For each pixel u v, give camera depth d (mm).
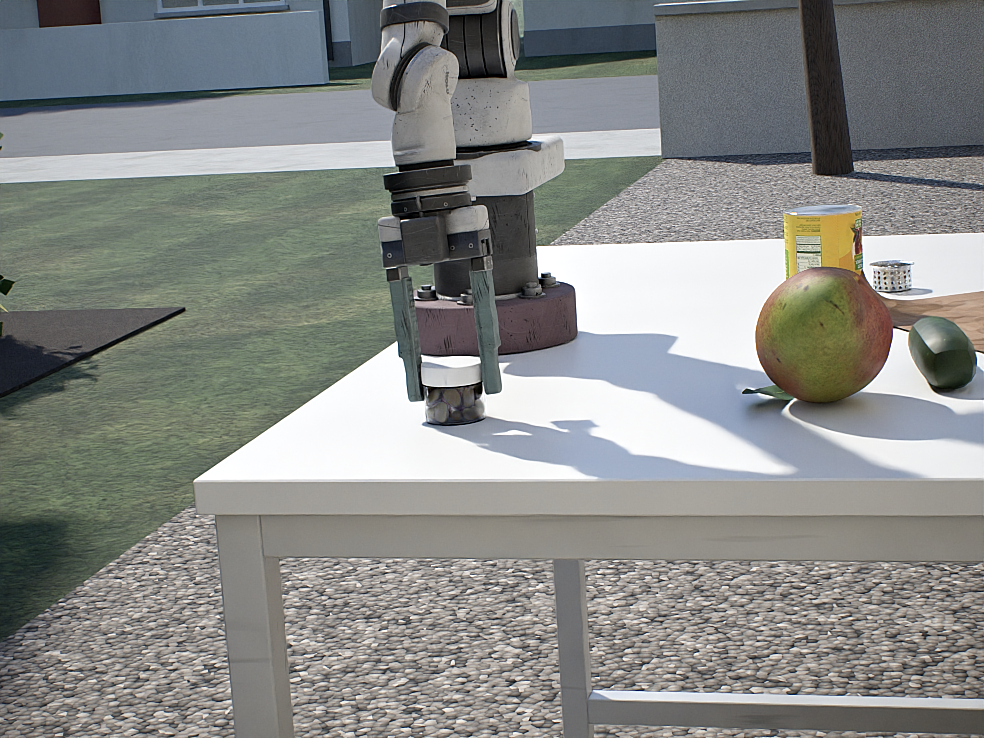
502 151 1857
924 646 3404
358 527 1453
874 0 11618
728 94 11956
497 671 3417
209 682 3455
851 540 1370
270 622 1490
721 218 9155
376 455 1505
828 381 1530
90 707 3371
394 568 4053
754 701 2600
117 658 3612
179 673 3511
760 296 2095
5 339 7038
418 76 1550
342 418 1640
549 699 3270
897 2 11630
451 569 4021
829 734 3049
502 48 1856
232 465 1503
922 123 11736
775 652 3422
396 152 1578
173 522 4515
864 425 1499
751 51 11874
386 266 1587
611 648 3495
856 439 1458
